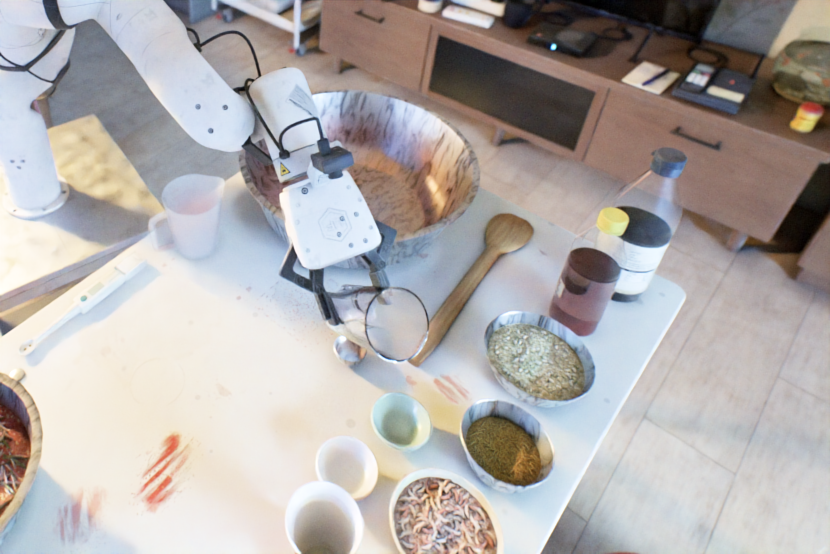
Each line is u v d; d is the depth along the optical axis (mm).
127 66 3037
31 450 825
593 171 2451
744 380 1827
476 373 995
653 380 1821
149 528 840
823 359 1880
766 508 1592
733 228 2238
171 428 933
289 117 829
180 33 851
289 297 1098
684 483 1626
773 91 2036
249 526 840
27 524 848
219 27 3308
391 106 1308
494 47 2308
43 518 853
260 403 959
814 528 1565
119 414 950
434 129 1258
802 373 1847
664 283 1123
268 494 867
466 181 1147
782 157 1900
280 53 3111
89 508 859
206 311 1080
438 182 1251
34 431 842
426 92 2605
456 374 993
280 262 1156
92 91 2884
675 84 2072
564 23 2363
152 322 1065
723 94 1973
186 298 1100
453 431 929
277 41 3196
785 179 1920
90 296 1087
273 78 838
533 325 1009
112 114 2752
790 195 1931
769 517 1578
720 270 2105
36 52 1131
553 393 924
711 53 2194
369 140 1348
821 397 1797
